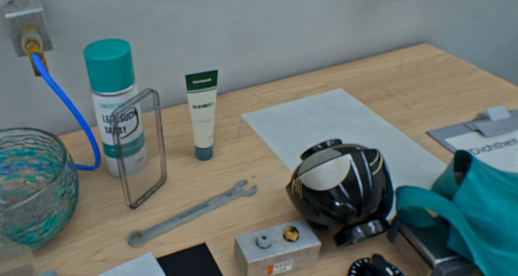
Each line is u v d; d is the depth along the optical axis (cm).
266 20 75.9
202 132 63.0
